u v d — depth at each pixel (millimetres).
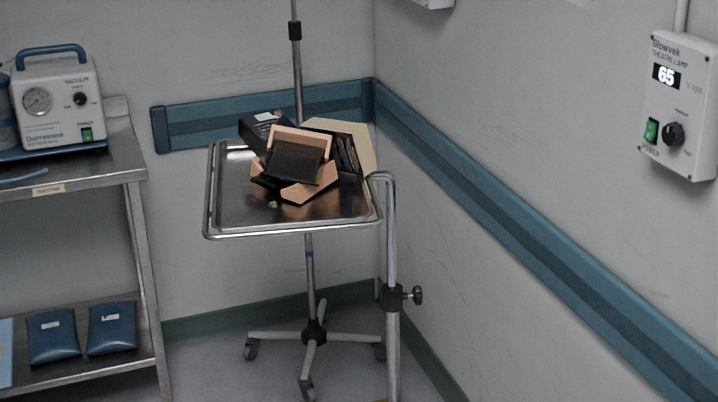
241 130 2003
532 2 1840
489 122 2132
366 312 3198
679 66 1355
